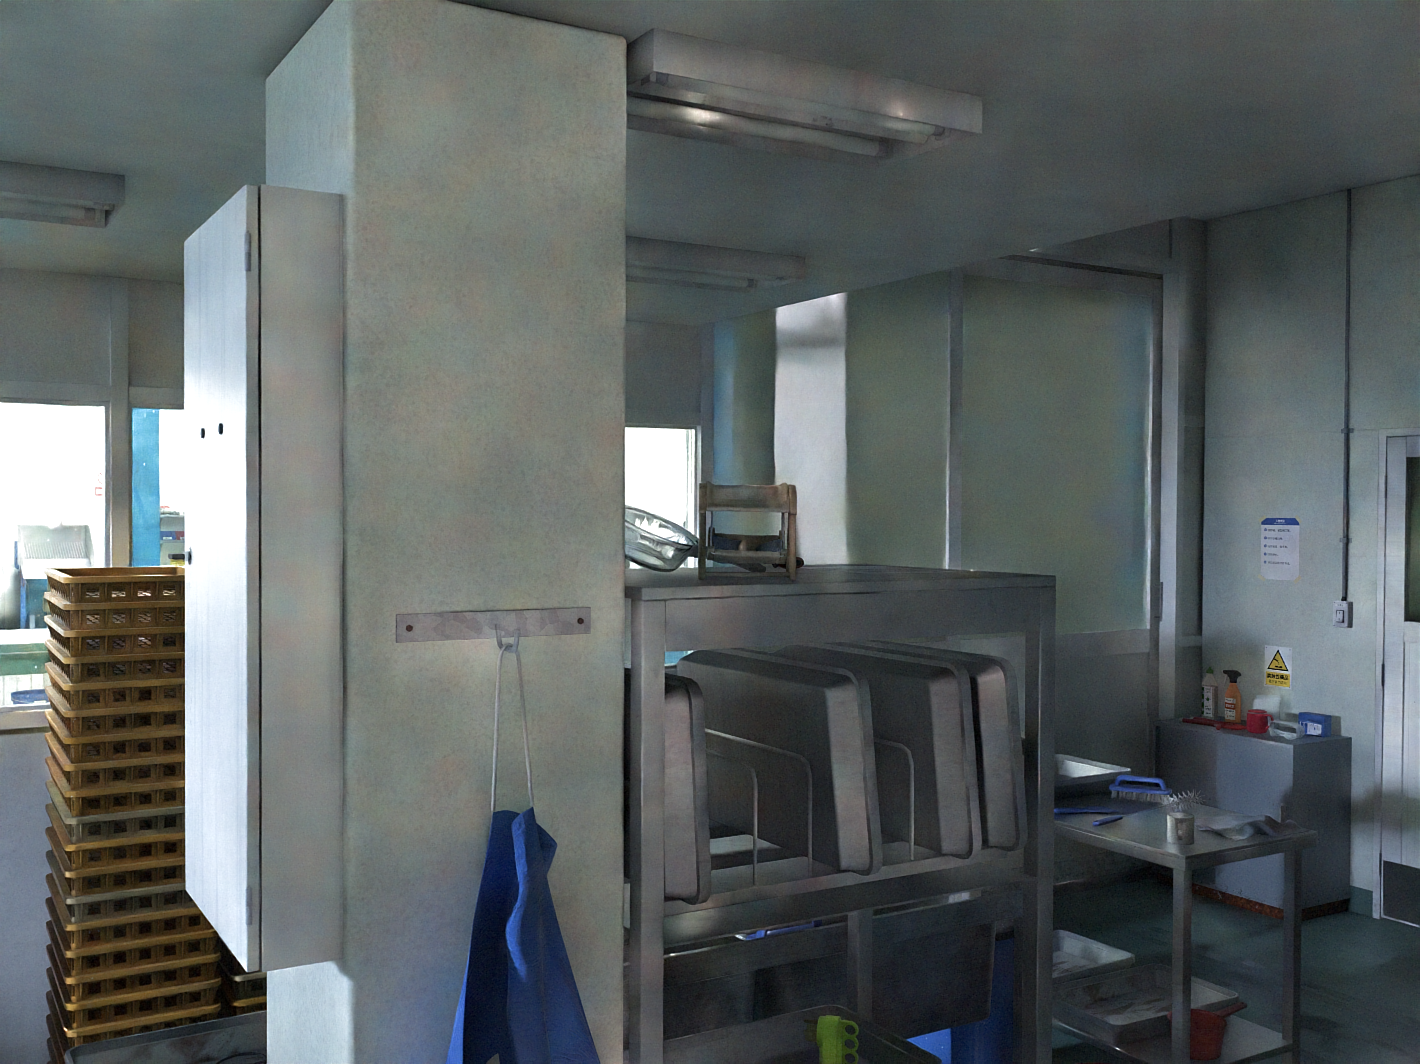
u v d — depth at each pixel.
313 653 1.861
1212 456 6.860
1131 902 6.343
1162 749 6.647
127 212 3.334
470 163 1.942
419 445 1.911
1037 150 2.720
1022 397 6.451
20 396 4.155
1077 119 2.504
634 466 10.756
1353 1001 5.074
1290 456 6.475
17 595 12.126
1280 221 6.515
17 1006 4.200
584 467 2.043
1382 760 6.087
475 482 1.955
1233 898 6.300
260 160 2.828
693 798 2.126
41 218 3.139
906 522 6.105
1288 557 6.485
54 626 3.797
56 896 3.862
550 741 2.023
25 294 4.176
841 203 3.200
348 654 1.871
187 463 2.178
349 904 1.877
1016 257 6.396
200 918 3.783
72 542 12.506
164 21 2.020
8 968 4.185
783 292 4.517
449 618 1.931
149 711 3.684
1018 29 2.036
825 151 2.558
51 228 3.531
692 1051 2.644
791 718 2.370
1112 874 6.830
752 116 2.446
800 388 5.797
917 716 2.423
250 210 1.809
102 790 3.629
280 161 2.183
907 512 6.107
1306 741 6.082
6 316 4.150
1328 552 6.305
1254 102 2.394
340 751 1.882
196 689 2.122
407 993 1.917
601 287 2.052
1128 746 6.854
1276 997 5.112
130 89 2.350
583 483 2.043
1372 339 6.111
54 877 3.843
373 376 1.876
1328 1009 4.991
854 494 5.954
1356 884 6.193
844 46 2.115
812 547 5.844
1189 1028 3.921
